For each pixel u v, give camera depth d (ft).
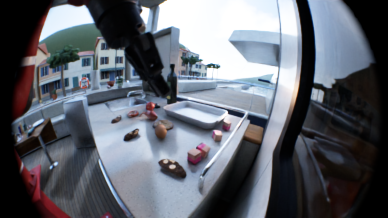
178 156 0.940
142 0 2.274
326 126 0.934
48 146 2.436
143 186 0.596
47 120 1.717
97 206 1.746
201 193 0.608
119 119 1.482
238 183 2.423
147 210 0.442
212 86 18.442
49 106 2.936
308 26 0.280
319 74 0.397
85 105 3.660
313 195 0.388
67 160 2.668
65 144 3.506
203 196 0.587
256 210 0.480
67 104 2.884
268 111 7.369
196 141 1.190
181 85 12.377
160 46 2.832
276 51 6.984
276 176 0.455
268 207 0.335
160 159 0.876
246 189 1.325
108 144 0.924
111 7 0.225
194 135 1.306
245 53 10.566
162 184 0.644
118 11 0.255
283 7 0.636
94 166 3.210
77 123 3.469
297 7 0.257
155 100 2.791
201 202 0.556
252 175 1.423
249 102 10.656
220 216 2.374
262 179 0.761
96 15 0.214
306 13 0.238
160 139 1.163
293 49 0.588
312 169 0.643
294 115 0.526
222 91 16.697
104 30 0.286
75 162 2.863
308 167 0.686
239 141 1.237
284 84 0.948
